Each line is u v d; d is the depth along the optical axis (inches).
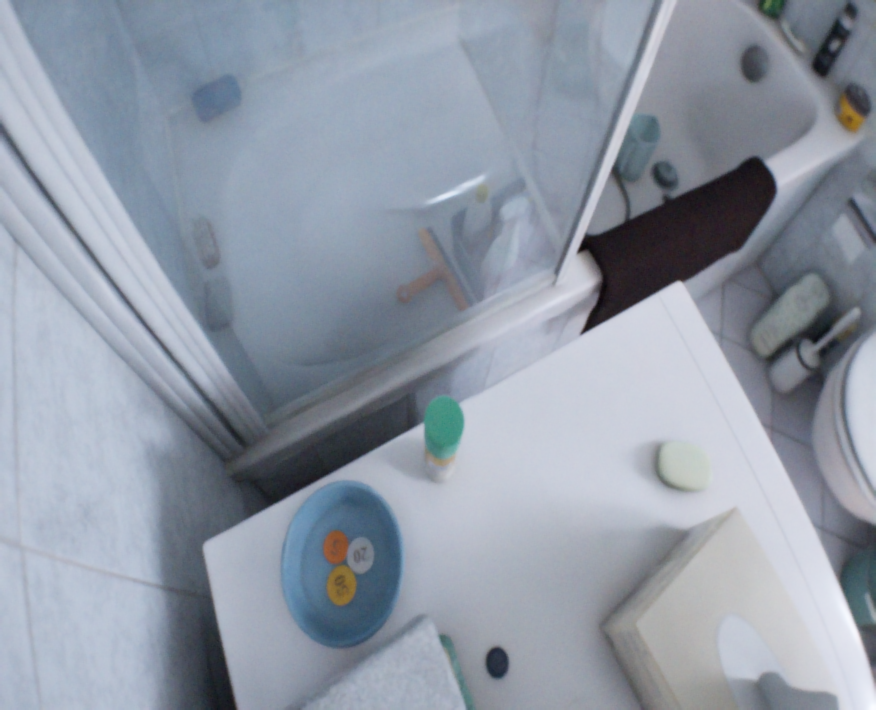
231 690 17.98
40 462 10.56
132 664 11.87
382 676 11.60
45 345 12.18
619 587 14.80
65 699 8.75
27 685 7.72
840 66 42.42
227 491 26.44
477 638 14.17
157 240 26.59
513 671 13.86
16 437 9.88
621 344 17.93
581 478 16.04
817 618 14.40
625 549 15.23
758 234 50.91
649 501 15.81
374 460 16.02
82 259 13.40
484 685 13.71
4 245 11.14
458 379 37.91
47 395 11.66
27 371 10.99
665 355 17.82
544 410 16.87
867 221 41.58
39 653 8.44
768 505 15.82
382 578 14.37
